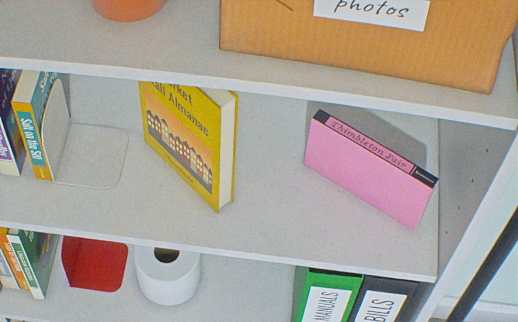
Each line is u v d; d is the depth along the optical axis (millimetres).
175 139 1085
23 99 1001
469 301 1200
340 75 791
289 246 1105
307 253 1100
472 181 948
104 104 1214
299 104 1211
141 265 1379
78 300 1457
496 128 861
